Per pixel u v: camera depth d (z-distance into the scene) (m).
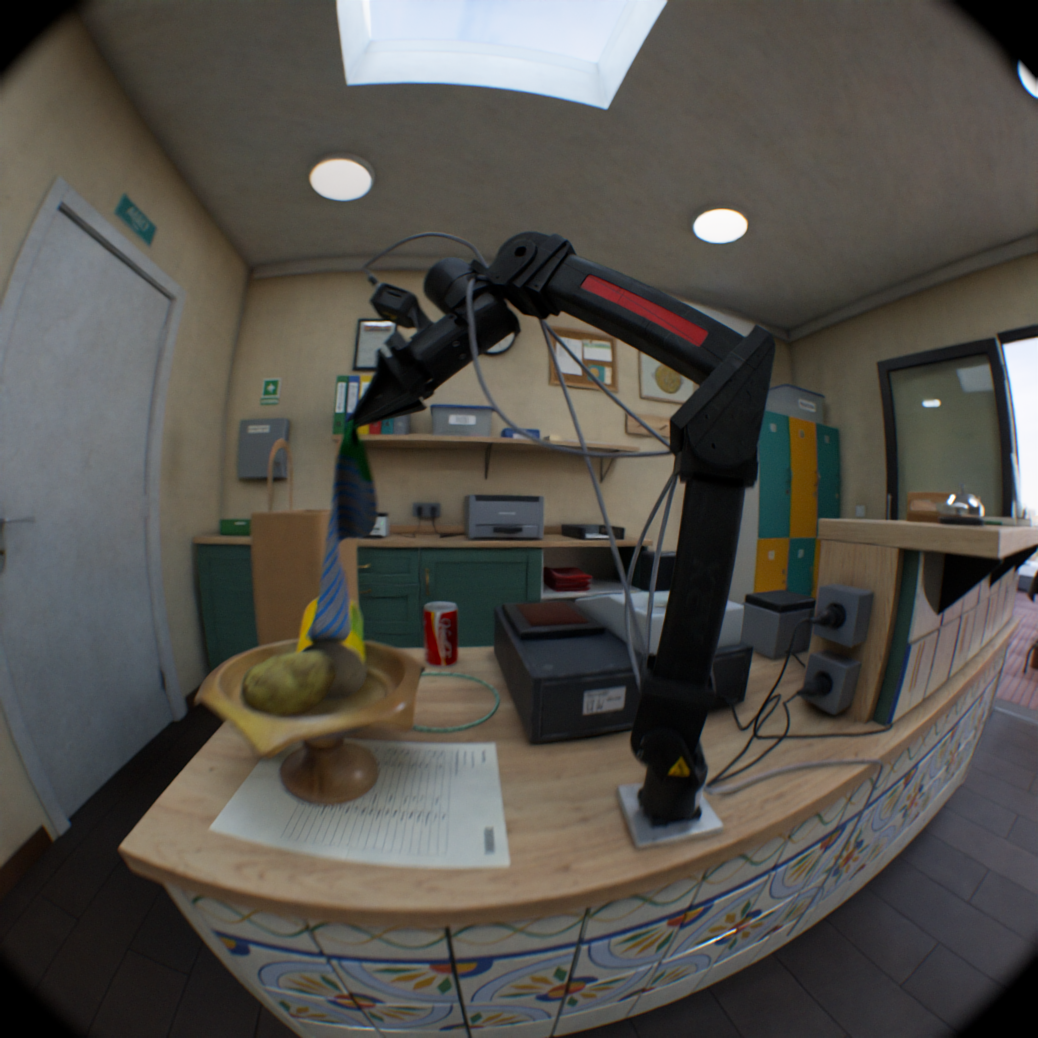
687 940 0.319
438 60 0.837
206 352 1.647
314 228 1.677
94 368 0.856
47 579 0.688
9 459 0.511
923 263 1.207
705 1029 0.281
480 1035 0.272
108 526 1.034
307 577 0.519
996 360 0.950
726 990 0.373
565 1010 0.294
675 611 0.297
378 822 0.306
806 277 1.852
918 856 0.492
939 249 1.021
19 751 0.385
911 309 1.499
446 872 0.252
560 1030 0.301
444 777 0.393
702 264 2.016
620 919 0.287
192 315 1.436
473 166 1.353
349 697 0.378
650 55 0.669
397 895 0.219
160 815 0.220
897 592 0.388
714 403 0.265
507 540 1.920
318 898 0.197
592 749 0.456
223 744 0.375
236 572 1.663
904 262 1.294
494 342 0.384
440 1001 0.254
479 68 0.870
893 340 1.710
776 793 0.315
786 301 2.215
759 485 2.153
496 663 0.754
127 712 1.004
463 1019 0.265
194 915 0.191
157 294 1.126
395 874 0.242
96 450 0.941
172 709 1.322
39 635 0.617
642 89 0.841
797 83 0.575
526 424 2.326
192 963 0.304
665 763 0.285
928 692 0.394
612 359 2.400
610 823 0.316
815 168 0.970
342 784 0.339
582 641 0.591
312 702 0.316
